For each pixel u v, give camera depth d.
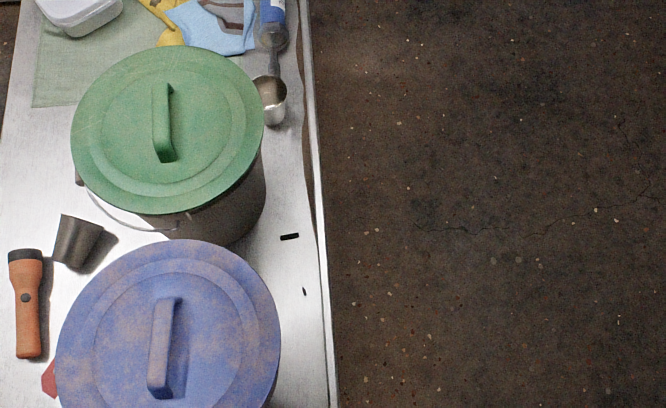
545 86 2.060
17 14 2.243
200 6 1.129
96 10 1.076
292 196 0.986
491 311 1.763
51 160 1.024
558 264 1.813
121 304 0.682
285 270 0.936
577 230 1.854
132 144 0.762
